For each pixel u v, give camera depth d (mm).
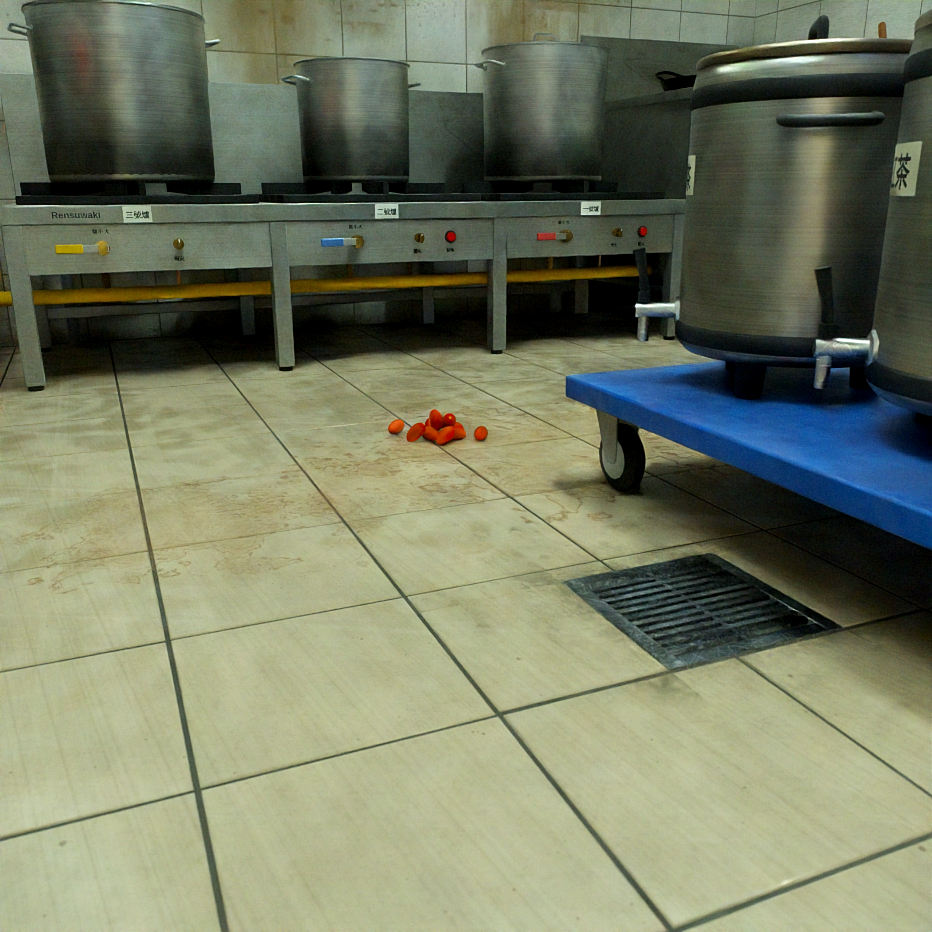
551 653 852
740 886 568
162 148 2068
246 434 1625
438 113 2828
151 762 694
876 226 1058
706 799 648
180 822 627
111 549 1106
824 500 872
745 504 1251
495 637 883
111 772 683
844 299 1078
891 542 1115
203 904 556
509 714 753
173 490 1322
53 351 2476
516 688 793
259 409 1810
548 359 2326
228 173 2633
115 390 1991
